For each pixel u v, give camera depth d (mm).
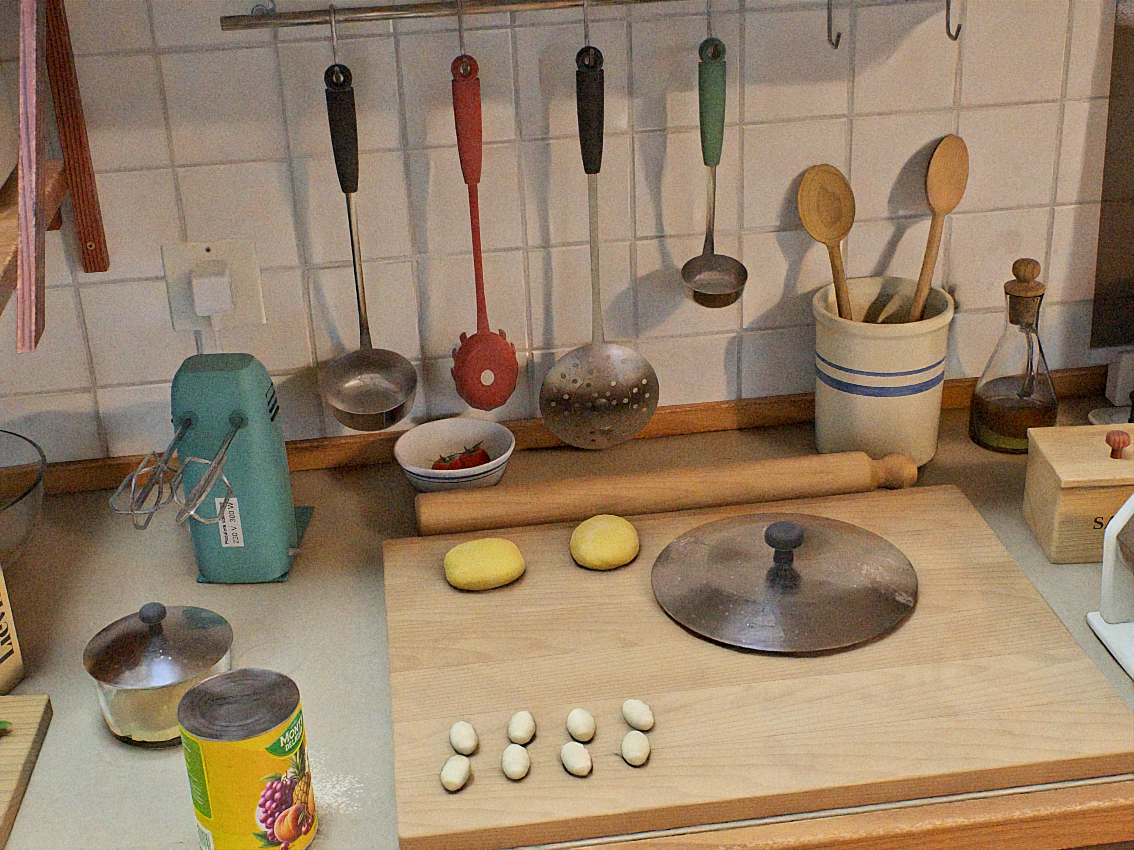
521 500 1340
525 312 1459
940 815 1012
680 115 1398
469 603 1228
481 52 1351
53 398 1433
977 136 1443
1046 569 1277
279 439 1280
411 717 1097
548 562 1280
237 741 946
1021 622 1173
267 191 1378
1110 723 1059
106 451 1464
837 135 1425
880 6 1380
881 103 1418
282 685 995
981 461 1452
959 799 1027
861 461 1373
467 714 1097
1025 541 1319
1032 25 1406
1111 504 1260
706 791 1012
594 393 1503
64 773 1088
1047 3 1399
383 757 1090
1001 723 1064
